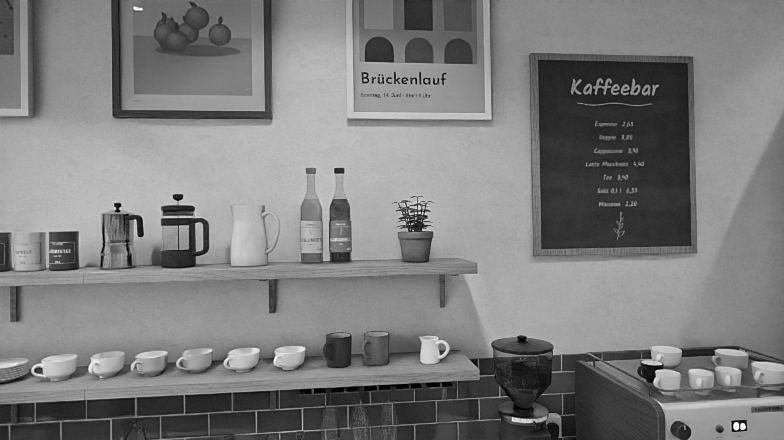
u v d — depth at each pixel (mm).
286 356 1486
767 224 1860
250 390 1412
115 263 1456
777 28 1873
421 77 1699
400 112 1682
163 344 1618
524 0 1765
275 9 1669
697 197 1830
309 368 1523
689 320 1821
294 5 1676
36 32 1586
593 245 1761
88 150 1599
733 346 1734
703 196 1833
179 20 1613
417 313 1711
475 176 1739
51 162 1587
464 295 1730
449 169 1729
